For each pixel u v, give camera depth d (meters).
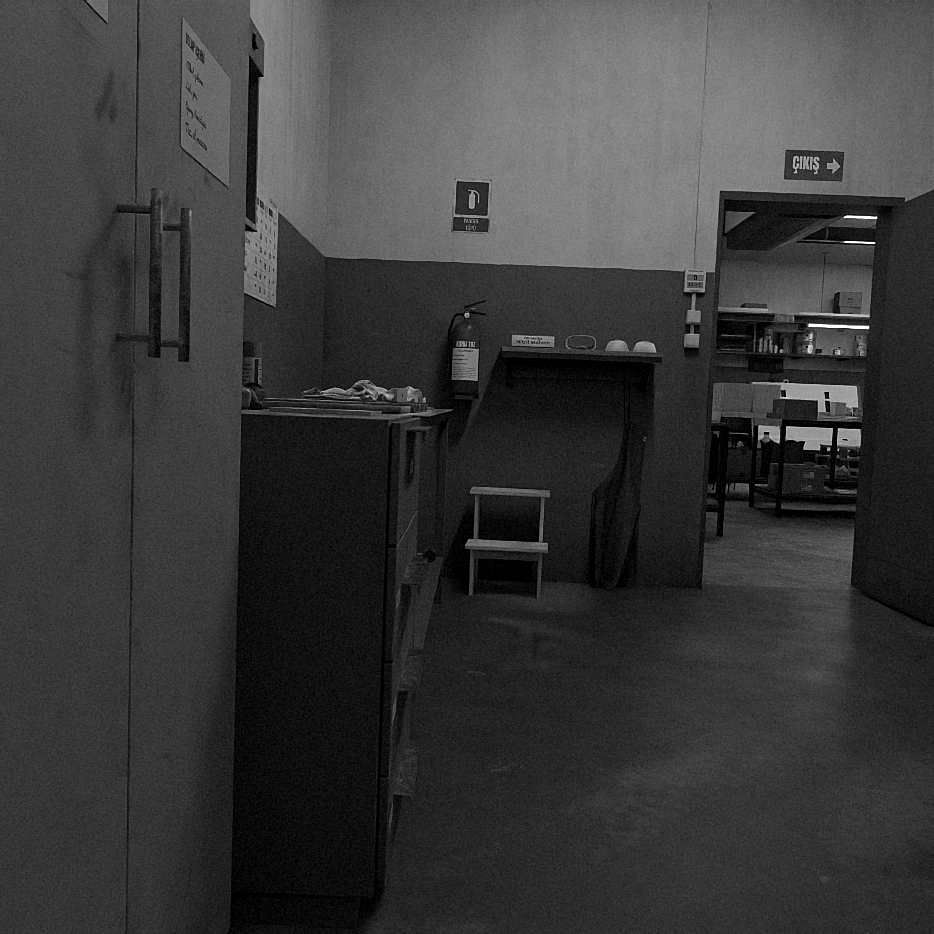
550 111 4.646
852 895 1.774
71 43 0.792
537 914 1.664
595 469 4.775
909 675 3.323
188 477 1.165
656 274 4.699
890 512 4.532
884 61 4.612
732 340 13.965
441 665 3.214
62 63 0.777
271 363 3.580
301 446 1.532
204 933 1.324
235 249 1.343
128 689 0.987
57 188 0.777
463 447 4.773
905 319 4.455
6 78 0.688
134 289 0.962
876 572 4.650
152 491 1.037
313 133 4.251
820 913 1.706
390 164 4.672
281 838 1.582
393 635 1.562
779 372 14.083
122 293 0.927
